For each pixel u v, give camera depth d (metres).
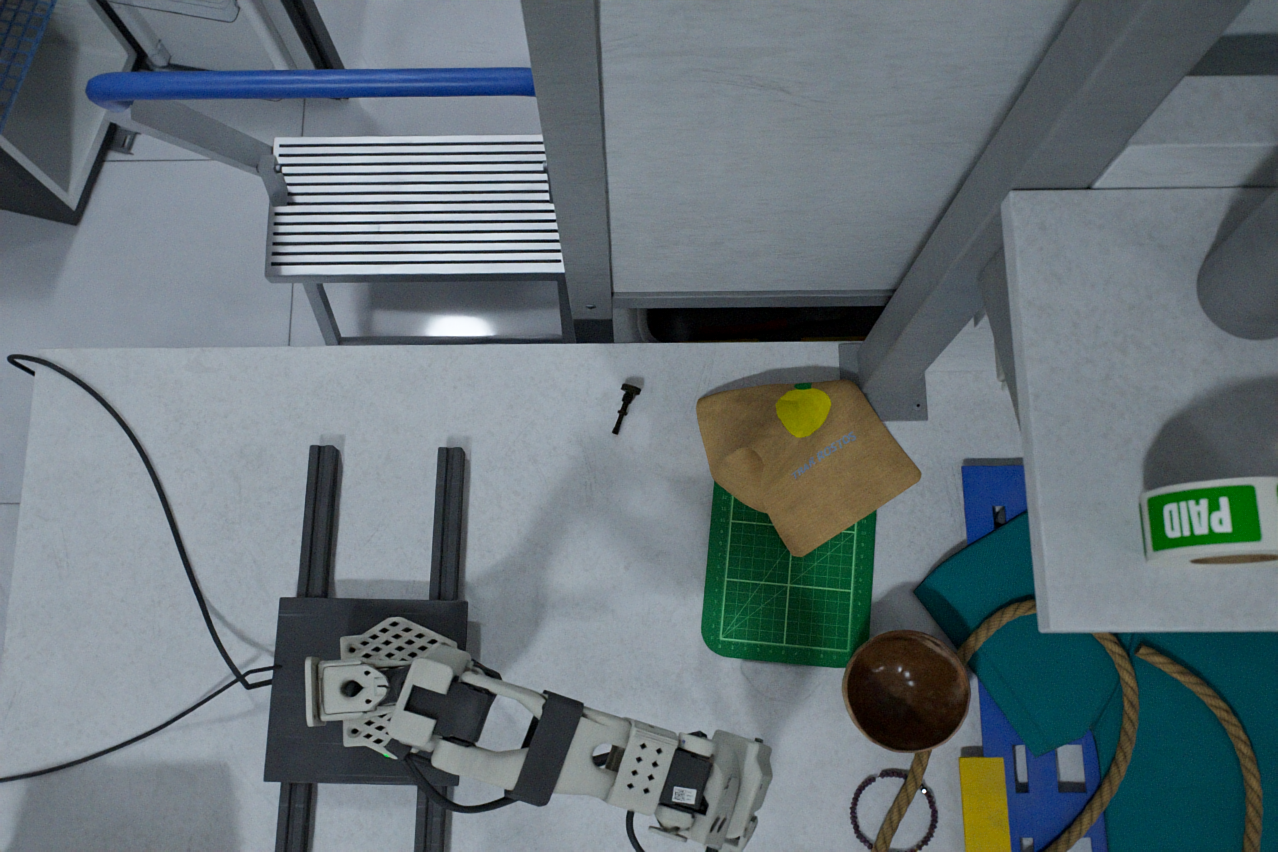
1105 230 0.598
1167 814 0.910
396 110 2.057
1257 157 0.572
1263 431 0.572
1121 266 0.593
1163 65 0.489
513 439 1.009
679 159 0.781
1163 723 0.927
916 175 0.807
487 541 0.988
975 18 0.622
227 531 0.993
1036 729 0.926
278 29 1.851
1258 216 0.523
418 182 1.522
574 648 0.965
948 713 0.911
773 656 0.958
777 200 0.846
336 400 1.019
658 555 0.983
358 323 1.964
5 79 2.025
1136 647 0.941
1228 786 0.915
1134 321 0.586
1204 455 0.570
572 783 0.702
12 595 0.983
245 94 1.032
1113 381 0.579
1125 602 0.553
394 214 1.513
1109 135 0.550
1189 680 0.924
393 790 0.941
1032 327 0.587
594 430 1.009
